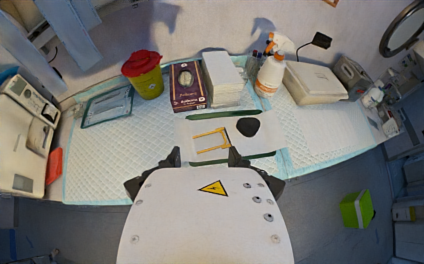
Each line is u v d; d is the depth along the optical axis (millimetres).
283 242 51
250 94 521
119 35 327
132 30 328
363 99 552
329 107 520
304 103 492
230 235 54
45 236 897
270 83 434
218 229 58
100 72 444
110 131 464
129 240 52
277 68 376
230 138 447
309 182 1270
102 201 371
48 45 171
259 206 73
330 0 165
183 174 107
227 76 402
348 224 961
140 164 419
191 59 494
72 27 118
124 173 408
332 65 518
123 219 1145
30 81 244
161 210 69
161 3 262
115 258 984
